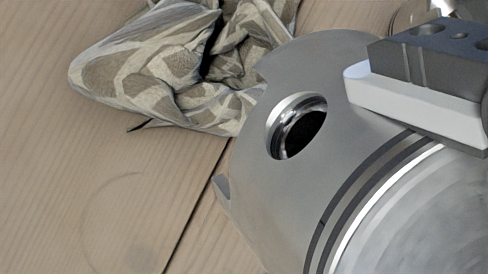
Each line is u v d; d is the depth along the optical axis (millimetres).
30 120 361
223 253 393
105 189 372
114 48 346
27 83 362
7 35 360
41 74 365
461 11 451
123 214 374
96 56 347
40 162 360
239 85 403
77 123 370
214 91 378
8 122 356
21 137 358
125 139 379
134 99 357
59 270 357
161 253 379
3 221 349
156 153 385
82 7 378
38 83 364
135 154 380
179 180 388
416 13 413
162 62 349
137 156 381
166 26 346
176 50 350
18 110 359
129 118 381
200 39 355
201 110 375
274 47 389
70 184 365
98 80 347
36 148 360
